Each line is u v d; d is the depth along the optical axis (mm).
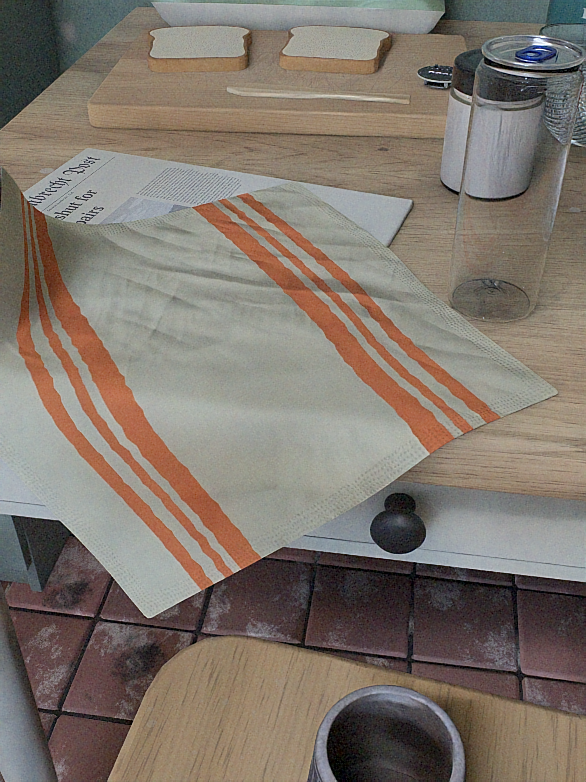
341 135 776
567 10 872
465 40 1004
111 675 1210
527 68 441
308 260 586
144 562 525
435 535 558
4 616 714
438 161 733
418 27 956
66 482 501
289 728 653
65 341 520
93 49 977
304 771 627
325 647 1253
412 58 882
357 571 1358
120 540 521
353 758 616
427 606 1303
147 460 488
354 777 614
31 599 1313
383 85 818
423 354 510
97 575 1350
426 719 562
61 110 827
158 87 813
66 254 576
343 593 1323
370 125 767
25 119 809
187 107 773
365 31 911
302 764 631
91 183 684
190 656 703
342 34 903
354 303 544
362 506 552
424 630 1269
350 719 571
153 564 525
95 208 650
